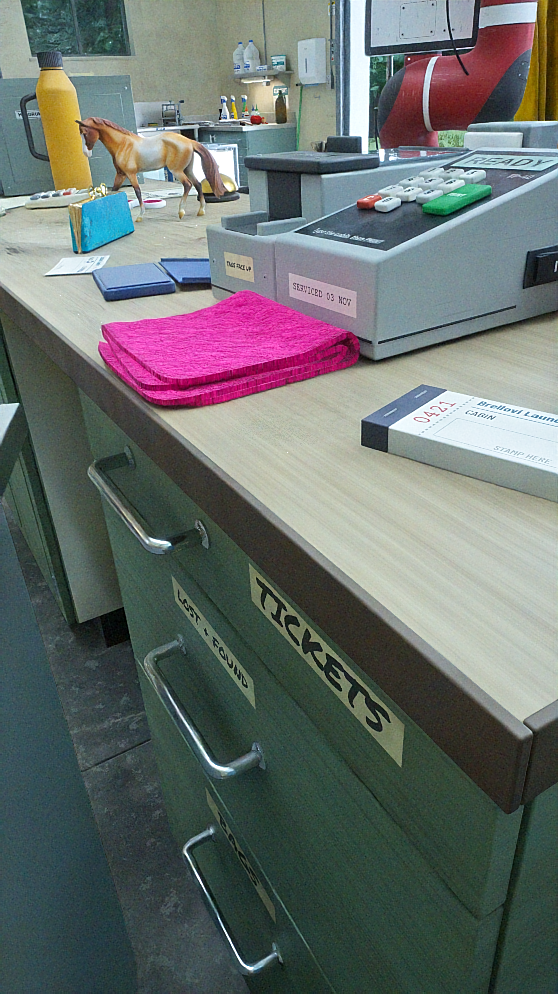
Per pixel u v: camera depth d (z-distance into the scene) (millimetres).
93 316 633
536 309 546
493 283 508
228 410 424
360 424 396
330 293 493
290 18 6544
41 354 1242
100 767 1312
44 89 1410
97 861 752
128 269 750
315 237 509
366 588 263
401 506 315
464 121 1431
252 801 589
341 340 488
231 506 345
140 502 618
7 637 530
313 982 590
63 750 660
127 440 592
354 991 497
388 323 468
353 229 503
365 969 462
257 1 6912
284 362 455
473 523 300
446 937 341
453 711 225
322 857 470
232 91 7808
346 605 268
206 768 515
